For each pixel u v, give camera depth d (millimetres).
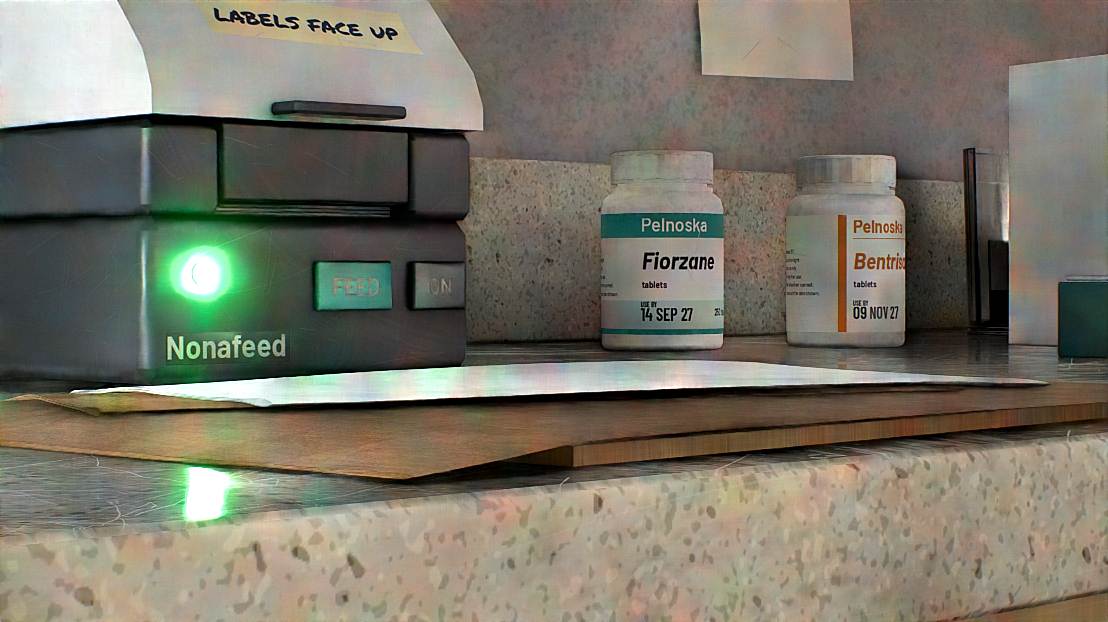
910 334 1442
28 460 465
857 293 1177
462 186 777
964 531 497
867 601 473
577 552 411
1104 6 1712
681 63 1371
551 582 406
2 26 759
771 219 1395
